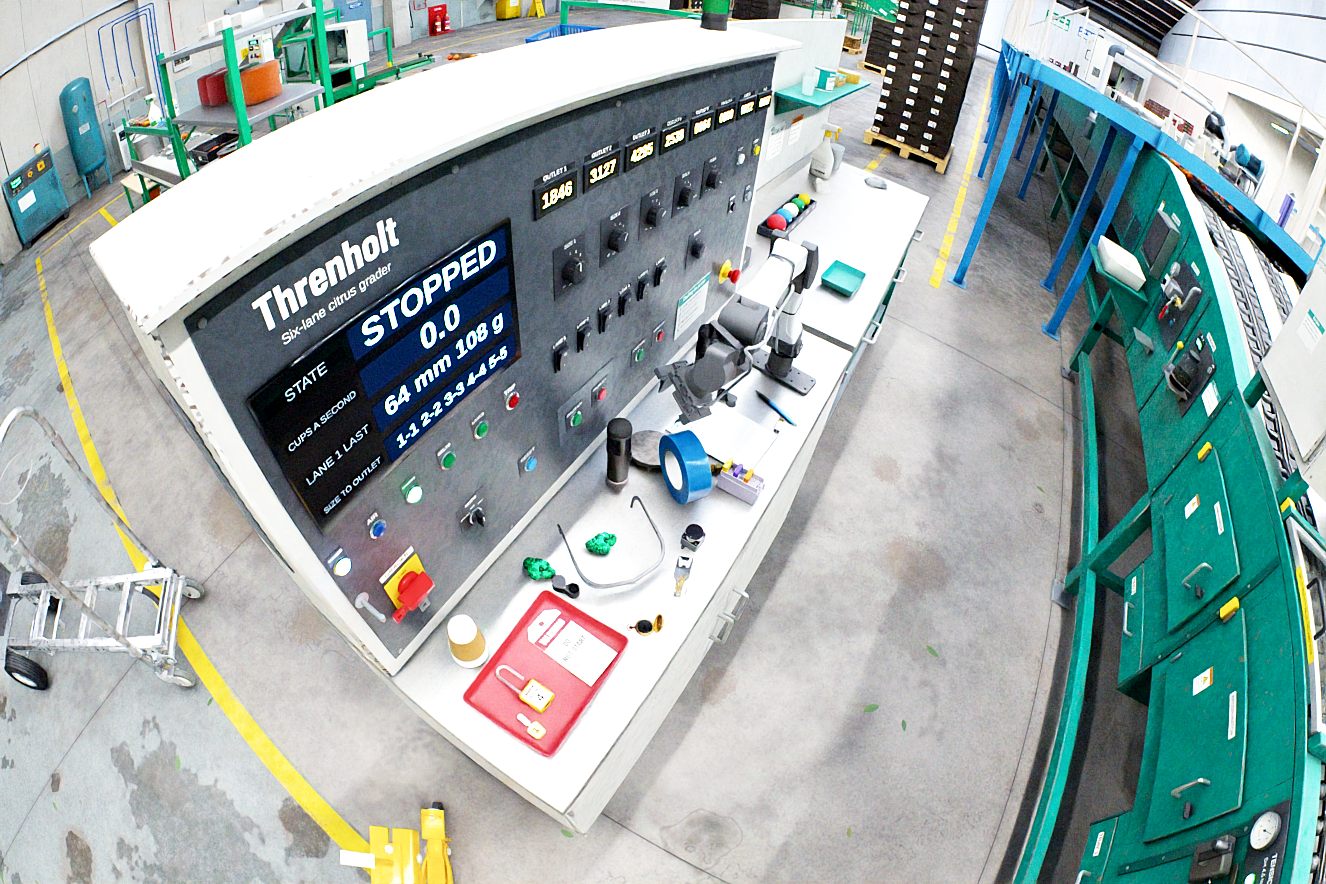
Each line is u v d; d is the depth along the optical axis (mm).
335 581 657
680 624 1002
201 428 408
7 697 1156
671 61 720
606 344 1053
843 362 1507
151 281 305
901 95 5120
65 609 1555
